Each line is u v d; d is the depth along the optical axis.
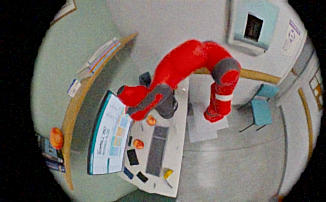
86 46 0.260
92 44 0.302
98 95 0.441
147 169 0.484
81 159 0.194
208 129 0.743
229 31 0.411
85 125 0.313
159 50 0.698
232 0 0.197
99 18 0.246
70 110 0.164
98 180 0.235
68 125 0.124
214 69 0.226
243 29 0.339
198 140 1.222
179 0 0.305
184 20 0.442
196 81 1.007
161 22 0.466
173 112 0.687
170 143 0.609
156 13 0.399
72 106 0.173
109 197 0.206
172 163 0.521
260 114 0.812
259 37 0.320
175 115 0.729
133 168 0.504
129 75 0.788
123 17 0.386
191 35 0.544
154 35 0.567
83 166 0.181
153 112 0.771
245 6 0.184
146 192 0.620
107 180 0.320
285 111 0.854
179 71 0.249
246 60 0.601
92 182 0.170
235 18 0.295
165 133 0.637
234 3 0.203
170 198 0.576
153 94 0.268
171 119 0.714
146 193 0.595
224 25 0.407
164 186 0.413
